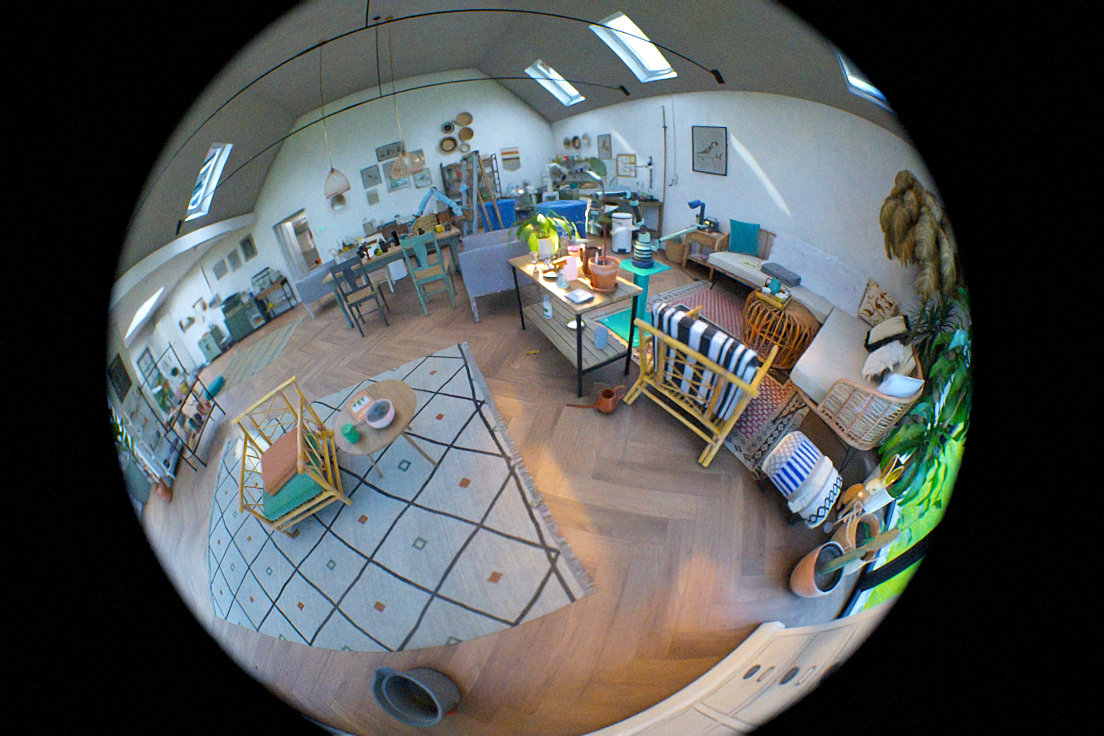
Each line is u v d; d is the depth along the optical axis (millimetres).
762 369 1055
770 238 2145
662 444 1346
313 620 530
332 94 2185
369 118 3192
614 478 1239
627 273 3166
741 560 750
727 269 2278
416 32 1405
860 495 533
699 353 1021
